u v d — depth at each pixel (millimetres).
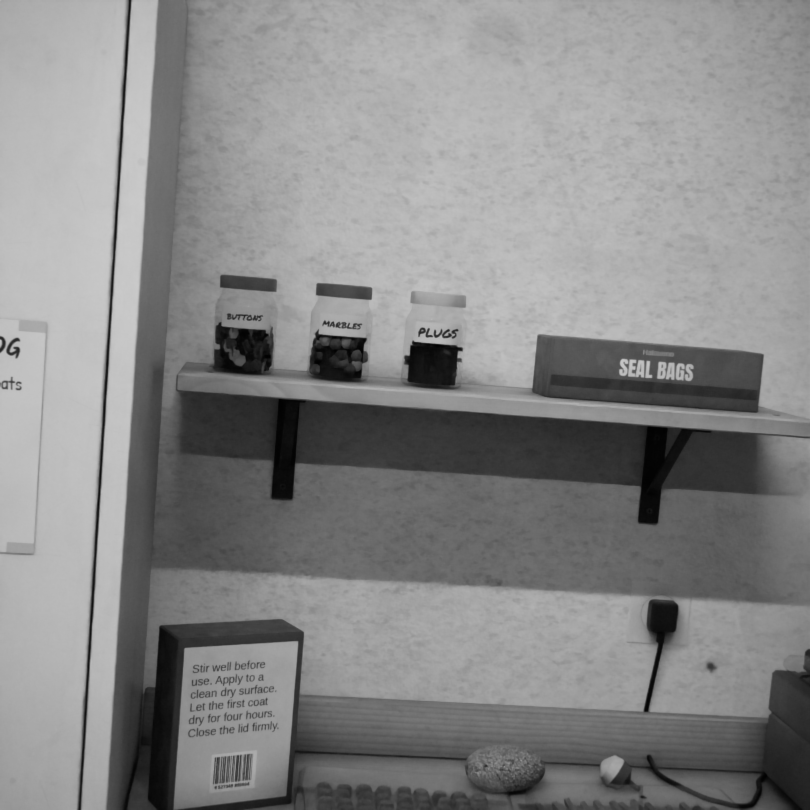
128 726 1513
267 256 1700
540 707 1790
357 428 1735
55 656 1271
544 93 1714
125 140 1227
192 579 1734
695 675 1819
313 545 1746
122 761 1457
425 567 1764
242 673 1524
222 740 1522
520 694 1797
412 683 1779
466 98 1704
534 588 1783
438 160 1709
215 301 1699
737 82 1739
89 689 1278
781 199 1761
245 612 1746
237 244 1694
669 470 1724
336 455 1736
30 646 1267
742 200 1756
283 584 1747
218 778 1526
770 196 1759
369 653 1769
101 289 1239
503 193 1722
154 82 1233
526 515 1771
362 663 1769
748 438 1791
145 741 1726
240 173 1685
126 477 1260
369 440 1739
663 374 1627
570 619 1793
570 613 1792
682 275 1758
